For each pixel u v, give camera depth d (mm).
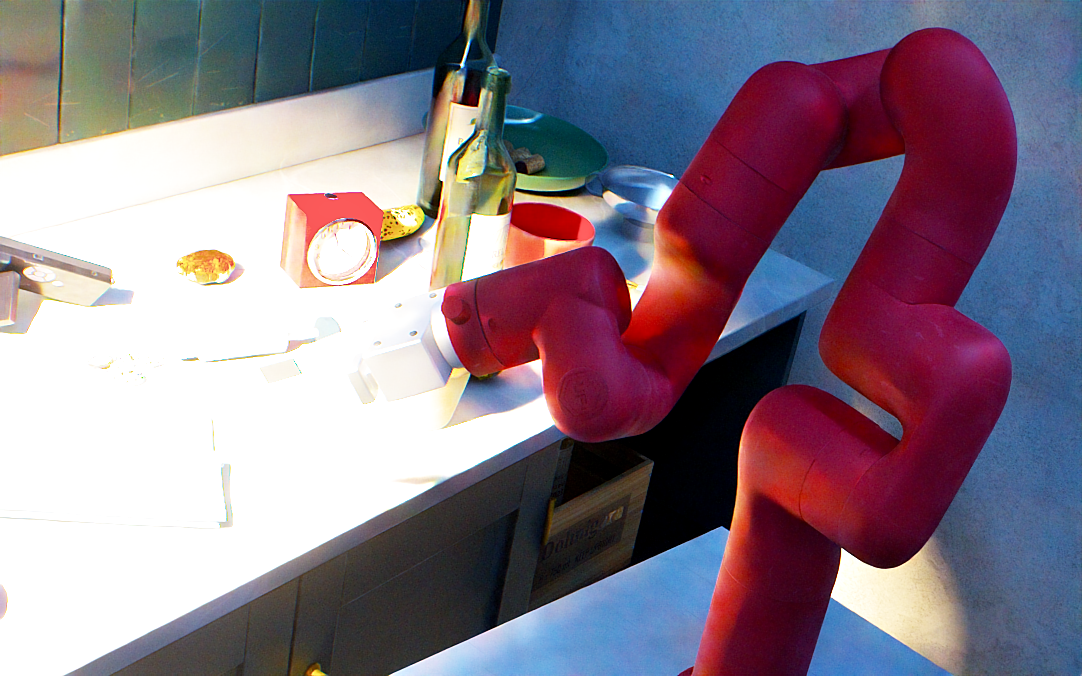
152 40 1937
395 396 1390
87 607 1422
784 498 1377
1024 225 2482
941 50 1277
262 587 1538
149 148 1995
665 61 2628
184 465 1591
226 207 2079
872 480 1324
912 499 1327
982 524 2690
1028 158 2443
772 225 1351
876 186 2557
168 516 1528
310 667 1671
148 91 1965
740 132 1319
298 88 2180
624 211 2283
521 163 2373
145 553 1501
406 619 1813
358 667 1771
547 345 1360
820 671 1628
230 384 1760
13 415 1593
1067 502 2614
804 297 2349
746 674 1460
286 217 1955
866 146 1430
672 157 2683
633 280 2231
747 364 2499
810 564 1418
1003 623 2739
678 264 1389
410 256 2109
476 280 1384
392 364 1374
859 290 1347
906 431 1321
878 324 1332
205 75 2031
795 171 1331
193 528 1548
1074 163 2417
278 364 1450
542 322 1363
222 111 2082
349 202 1973
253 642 1571
